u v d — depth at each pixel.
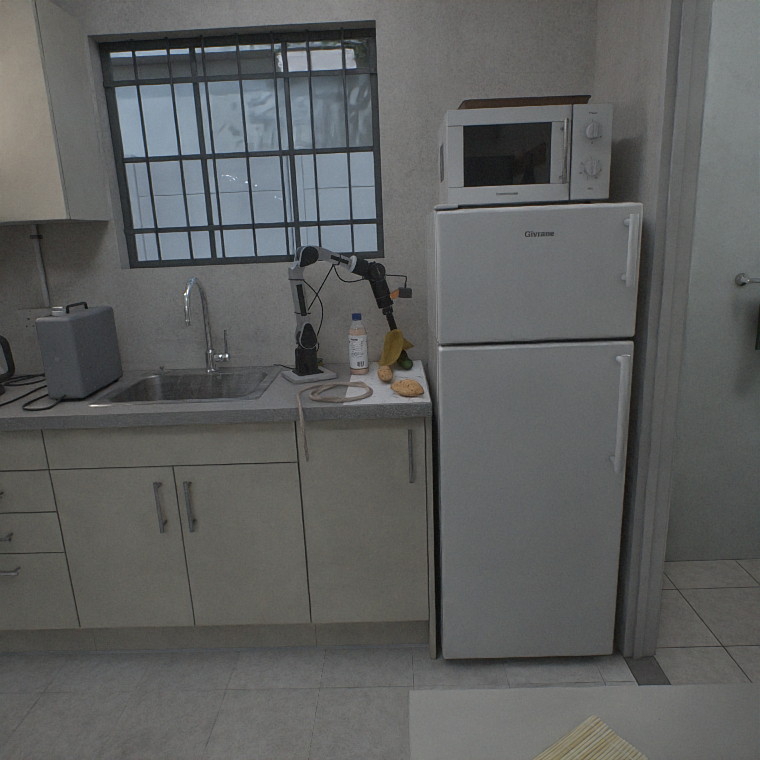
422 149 2.103
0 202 1.884
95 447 1.810
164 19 2.013
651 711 0.812
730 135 2.072
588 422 1.706
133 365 2.323
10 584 1.938
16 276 2.243
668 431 1.753
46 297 2.242
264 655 2.033
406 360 2.108
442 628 1.908
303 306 2.005
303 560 1.895
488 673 1.908
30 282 2.248
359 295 2.238
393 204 2.152
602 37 1.945
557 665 1.929
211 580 1.920
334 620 1.949
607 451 1.727
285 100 2.148
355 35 2.087
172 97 2.131
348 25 2.048
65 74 1.906
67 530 1.884
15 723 1.782
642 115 1.662
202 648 2.063
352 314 2.047
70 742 1.706
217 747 1.670
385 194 2.144
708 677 1.849
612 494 1.761
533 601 1.857
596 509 1.774
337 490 1.831
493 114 1.632
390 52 2.026
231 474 1.824
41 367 2.332
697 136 1.547
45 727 1.763
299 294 1.992
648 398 1.729
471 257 1.595
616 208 1.556
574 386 1.679
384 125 2.085
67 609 1.958
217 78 2.122
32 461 1.826
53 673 1.986
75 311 1.970
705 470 2.389
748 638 2.013
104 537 1.888
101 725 1.763
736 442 2.357
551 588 1.844
